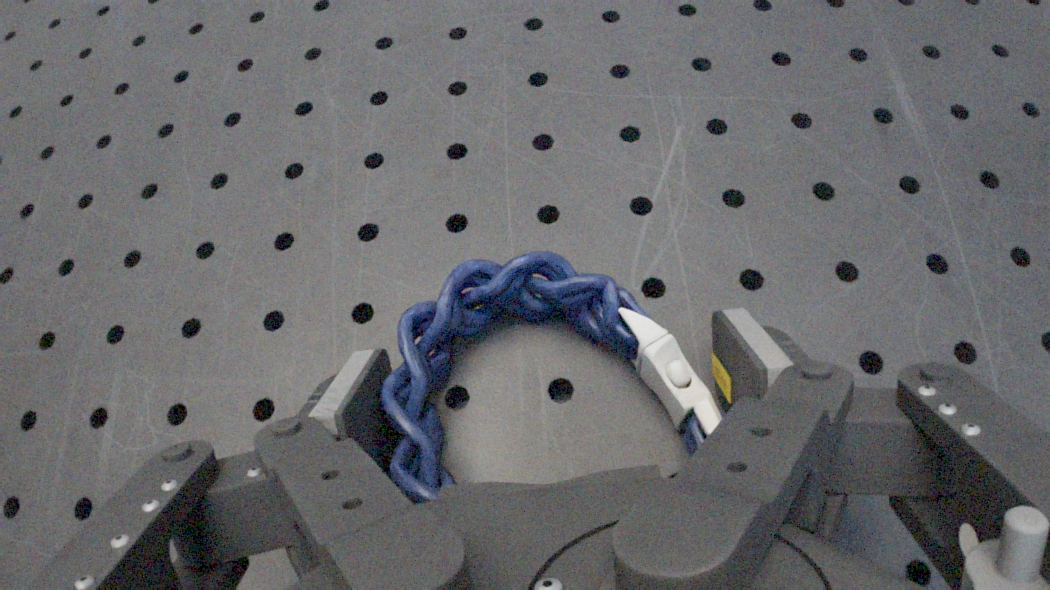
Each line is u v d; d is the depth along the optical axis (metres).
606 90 0.204
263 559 0.154
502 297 0.159
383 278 0.184
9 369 0.186
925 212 0.174
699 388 0.143
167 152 0.215
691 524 0.066
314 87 0.219
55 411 0.178
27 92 0.241
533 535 0.081
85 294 0.194
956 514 0.087
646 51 0.209
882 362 0.159
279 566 0.153
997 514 0.077
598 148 0.195
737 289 0.171
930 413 0.094
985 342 0.157
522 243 0.184
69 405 0.178
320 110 0.214
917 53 0.198
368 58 0.222
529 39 0.217
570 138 0.197
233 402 0.173
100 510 0.096
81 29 0.253
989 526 0.078
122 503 0.097
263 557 0.155
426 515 0.074
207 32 0.239
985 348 0.156
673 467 0.154
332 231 0.193
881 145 0.185
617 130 0.197
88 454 0.171
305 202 0.198
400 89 0.214
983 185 0.176
